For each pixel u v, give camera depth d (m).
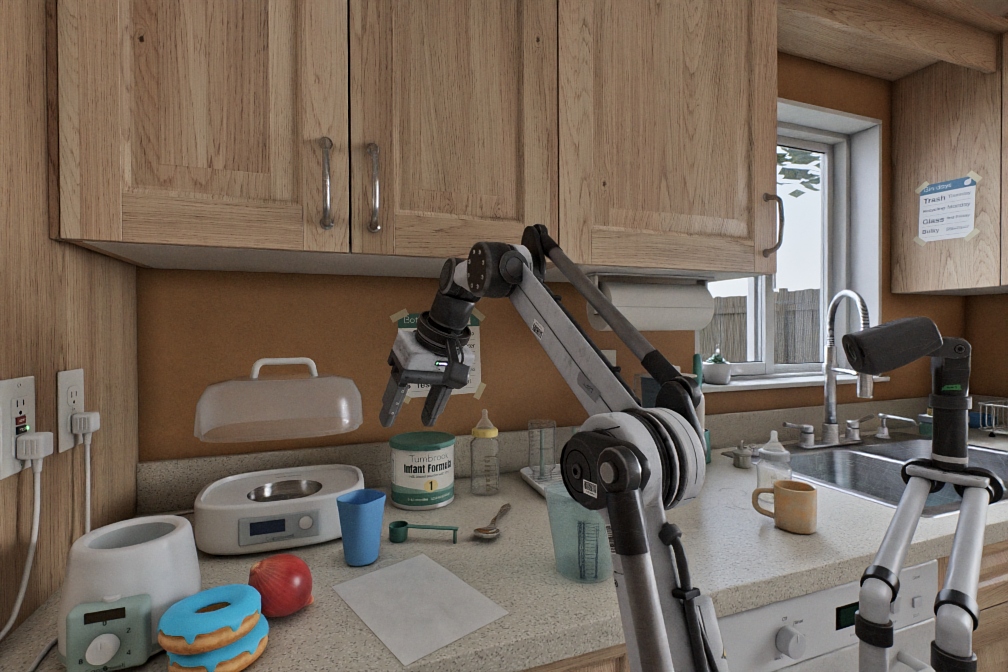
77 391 0.713
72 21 0.659
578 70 0.929
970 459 1.433
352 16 0.785
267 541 0.760
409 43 0.822
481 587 0.667
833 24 1.226
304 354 1.061
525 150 0.892
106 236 0.674
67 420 0.687
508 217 0.890
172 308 0.975
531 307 0.460
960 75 1.539
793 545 0.792
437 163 0.837
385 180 0.805
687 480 0.297
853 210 1.792
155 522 0.599
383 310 1.119
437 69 0.835
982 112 1.488
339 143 0.780
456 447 1.162
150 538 0.598
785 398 1.563
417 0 0.824
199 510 0.755
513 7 0.890
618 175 0.964
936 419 0.515
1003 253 1.445
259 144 0.740
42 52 0.643
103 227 0.673
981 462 1.409
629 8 0.969
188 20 0.707
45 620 0.596
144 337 0.959
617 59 0.961
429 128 0.831
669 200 1.007
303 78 0.760
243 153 0.733
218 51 0.720
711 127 1.044
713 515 0.922
